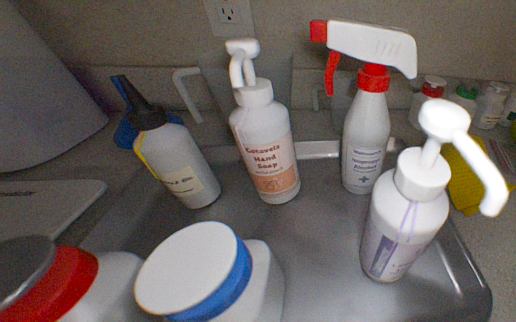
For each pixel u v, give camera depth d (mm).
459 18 380
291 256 190
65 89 235
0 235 143
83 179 197
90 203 181
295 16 317
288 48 347
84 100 257
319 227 220
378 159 228
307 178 272
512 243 237
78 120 250
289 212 228
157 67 297
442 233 223
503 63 474
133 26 266
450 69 453
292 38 338
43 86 213
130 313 107
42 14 229
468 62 451
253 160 181
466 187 289
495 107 420
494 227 253
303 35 339
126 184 191
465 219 258
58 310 81
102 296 96
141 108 142
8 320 70
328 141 303
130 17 259
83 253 97
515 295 189
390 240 122
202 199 205
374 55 163
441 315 164
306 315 155
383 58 166
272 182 204
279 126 175
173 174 171
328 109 429
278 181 207
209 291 82
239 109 164
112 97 304
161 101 330
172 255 91
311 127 370
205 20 287
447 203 127
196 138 301
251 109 162
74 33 251
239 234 197
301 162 294
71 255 92
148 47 288
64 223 161
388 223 114
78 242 143
